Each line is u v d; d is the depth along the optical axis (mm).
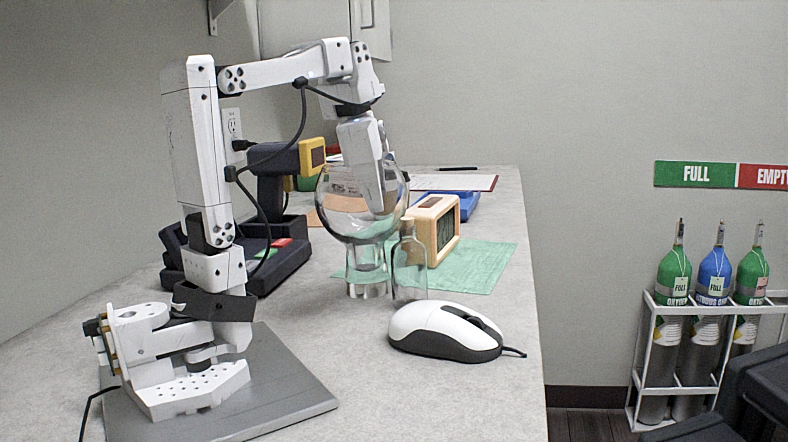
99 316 345
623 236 1515
